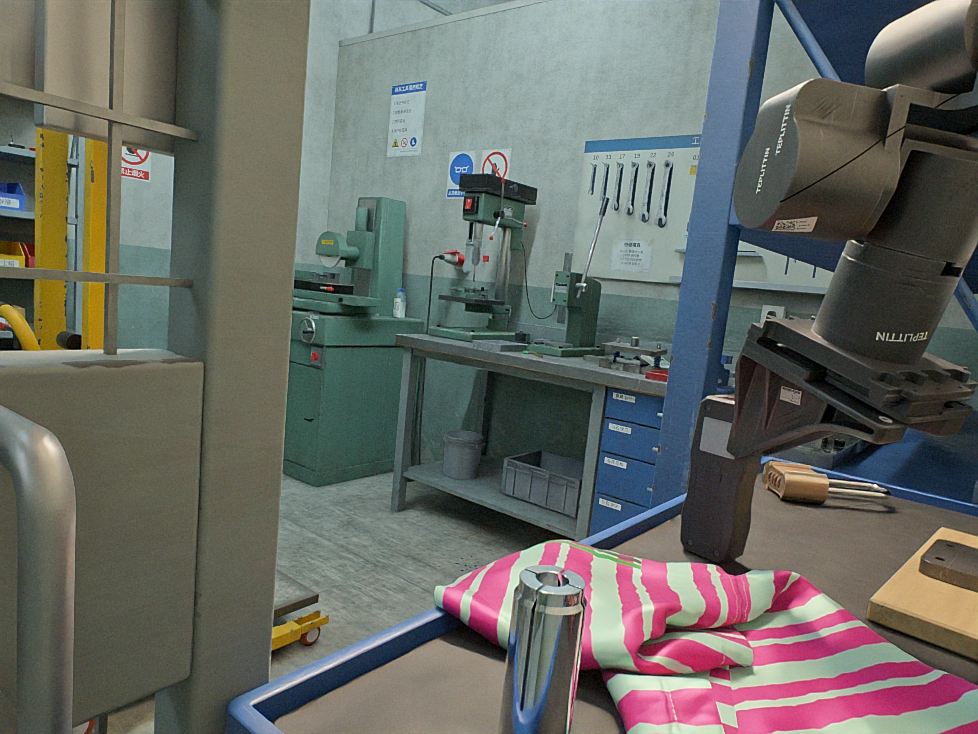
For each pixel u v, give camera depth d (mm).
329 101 4362
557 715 218
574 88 3256
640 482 2401
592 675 311
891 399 333
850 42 1067
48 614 154
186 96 230
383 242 3798
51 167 1611
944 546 472
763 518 573
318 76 4269
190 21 226
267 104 232
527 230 3468
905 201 328
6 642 194
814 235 333
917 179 323
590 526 2563
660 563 425
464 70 3688
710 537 462
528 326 3464
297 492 3358
